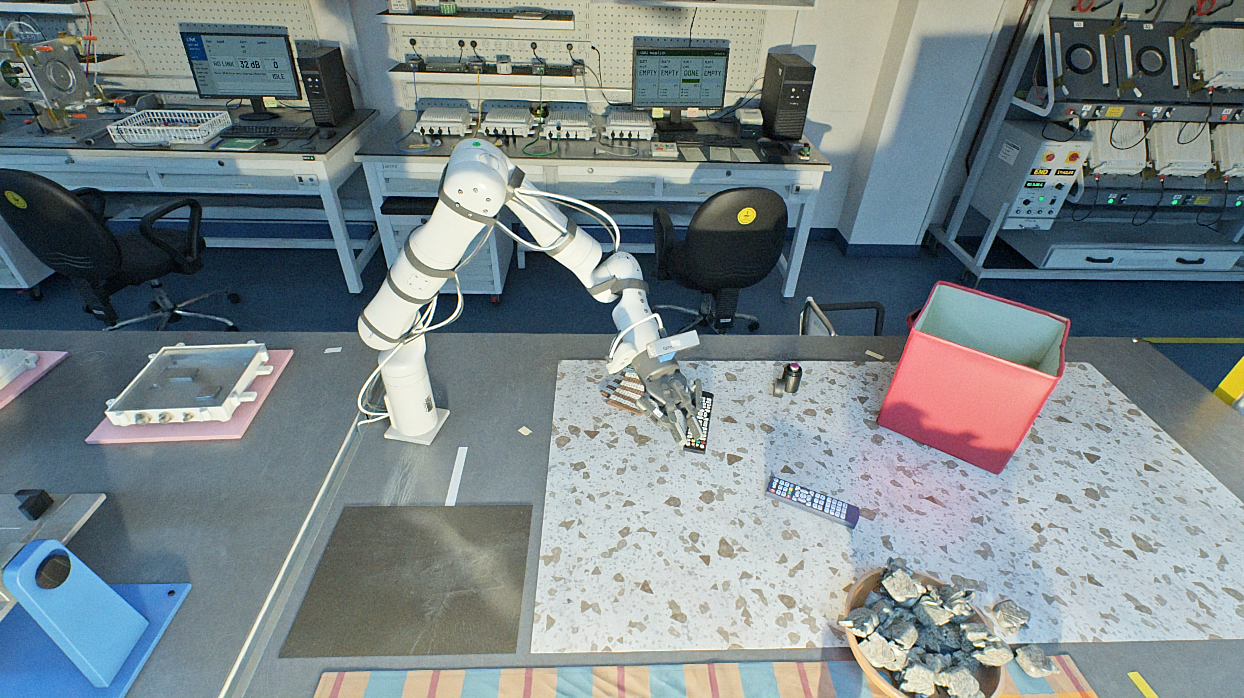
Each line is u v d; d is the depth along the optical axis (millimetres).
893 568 987
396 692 883
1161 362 1645
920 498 1218
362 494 1180
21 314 3102
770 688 905
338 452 1273
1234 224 3903
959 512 1192
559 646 946
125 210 3699
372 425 1339
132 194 3684
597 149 2926
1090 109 3038
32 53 2594
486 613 987
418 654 928
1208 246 3511
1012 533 1154
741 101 3396
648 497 1196
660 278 2851
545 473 1241
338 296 3351
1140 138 3254
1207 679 939
